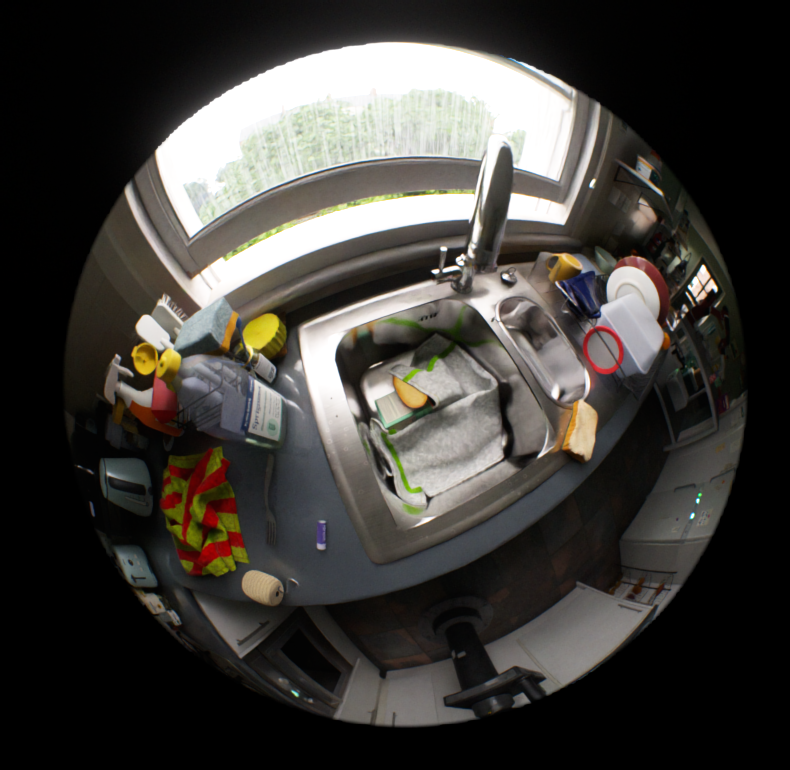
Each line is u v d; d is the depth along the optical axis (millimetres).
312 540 268
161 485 263
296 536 268
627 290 330
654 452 1038
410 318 467
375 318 427
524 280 486
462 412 455
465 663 295
